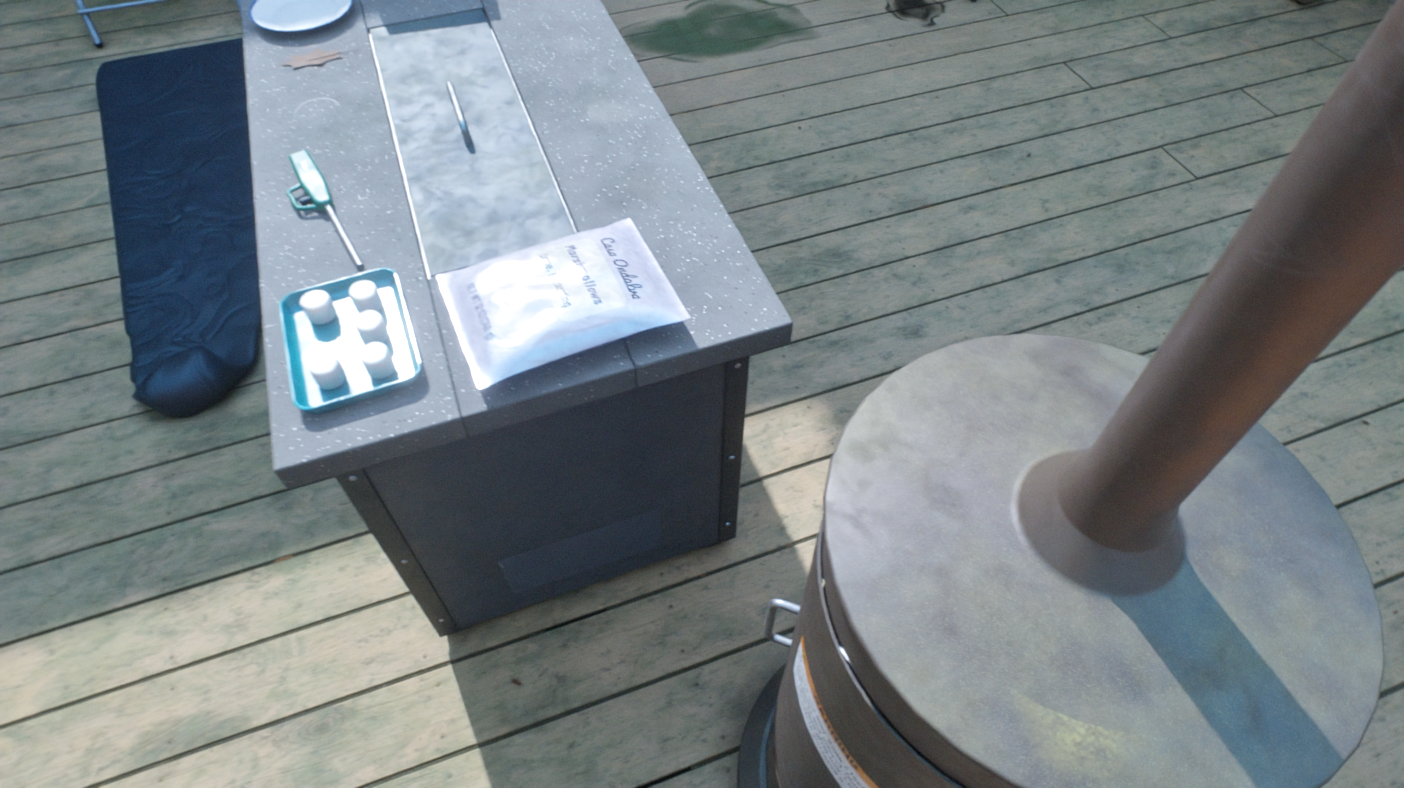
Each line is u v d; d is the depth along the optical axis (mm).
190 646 1383
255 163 1180
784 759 972
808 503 1558
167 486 1570
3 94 2348
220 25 2585
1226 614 564
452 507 1103
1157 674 540
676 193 1143
